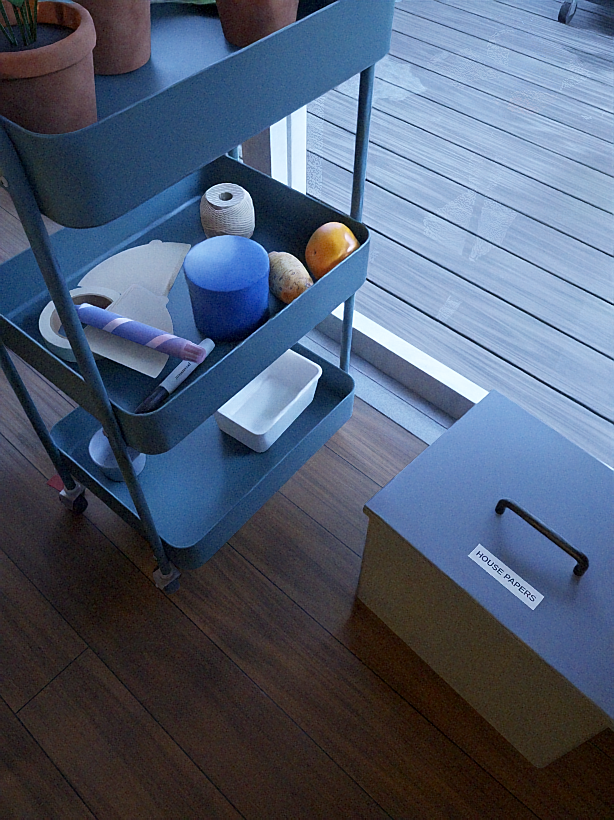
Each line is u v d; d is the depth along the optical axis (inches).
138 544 42.72
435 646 35.69
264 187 36.35
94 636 39.08
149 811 33.69
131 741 35.66
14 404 49.60
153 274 34.84
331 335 53.24
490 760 35.26
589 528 31.24
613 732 36.15
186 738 35.78
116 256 35.67
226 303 29.98
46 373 29.81
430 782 34.60
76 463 38.08
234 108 20.46
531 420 35.10
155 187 19.61
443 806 33.94
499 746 35.67
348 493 45.17
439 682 37.67
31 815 33.54
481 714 36.30
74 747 35.46
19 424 48.47
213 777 34.65
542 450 33.93
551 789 34.45
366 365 51.82
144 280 34.55
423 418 48.70
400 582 34.32
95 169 17.63
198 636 39.14
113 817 33.52
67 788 34.28
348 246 32.44
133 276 34.73
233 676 37.77
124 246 36.28
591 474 33.07
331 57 22.84
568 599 29.11
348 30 22.79
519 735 34.08
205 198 34.61
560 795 34.29
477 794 34.28
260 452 42.01
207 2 28.04
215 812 33.69
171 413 26.62
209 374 27.33
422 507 31.84
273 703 36.90
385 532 32.23
